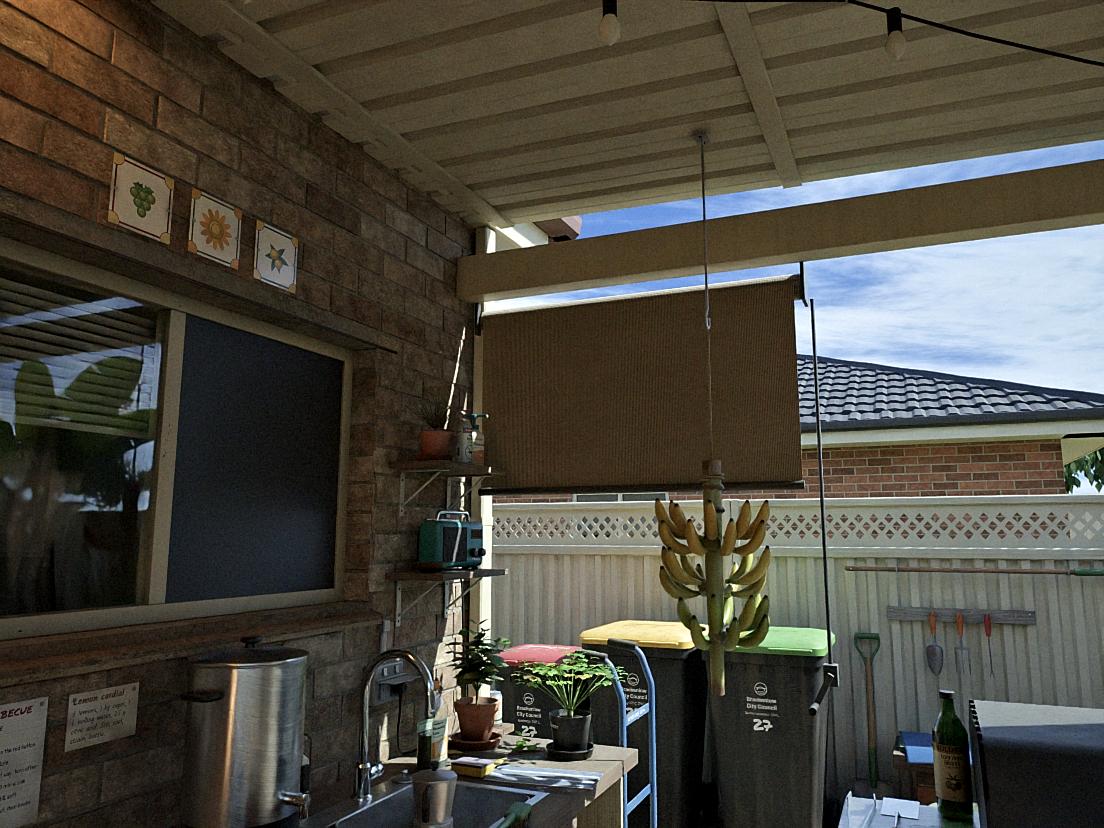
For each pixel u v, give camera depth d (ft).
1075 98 6.874
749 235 8.287
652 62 6.467
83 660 4.954
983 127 7.392
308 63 6.578
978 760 5.874
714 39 6.148
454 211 9.615
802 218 8.097
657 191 8.932
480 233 10.019
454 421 9.387
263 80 6.858
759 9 5.785
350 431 8.105
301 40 6.266
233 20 5.951
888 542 14.965
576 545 17.301
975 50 6.222
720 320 8.582
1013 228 7.428
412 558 8.438
